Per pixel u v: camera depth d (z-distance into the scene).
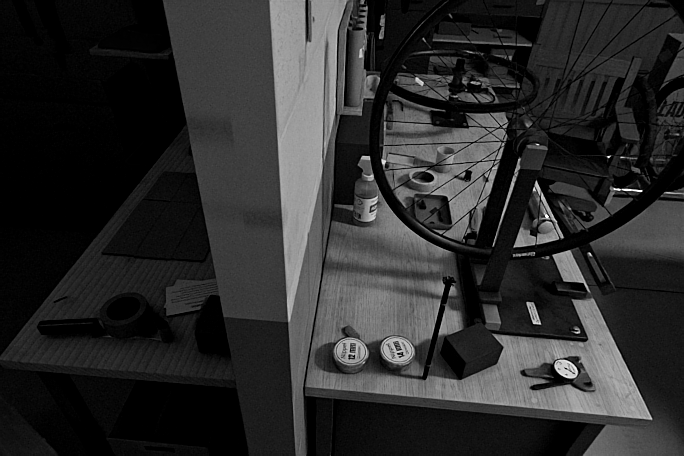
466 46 4.823
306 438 1.122
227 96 0.454
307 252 0.829
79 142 2.283
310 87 0.696
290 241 0.612
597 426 0.994
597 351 1.035
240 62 0.432
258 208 0.538
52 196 2.509
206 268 1.315
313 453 1.436
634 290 2.442
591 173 2.425
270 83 0.442
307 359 0.988
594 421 0.931
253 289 0.625
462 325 1.080
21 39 2.322
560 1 4.484
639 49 4.696
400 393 0.933
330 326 1.063
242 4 0.401
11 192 2.516
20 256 2.481
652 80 3.333
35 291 2.286
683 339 2.193
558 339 1.057
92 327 1.095
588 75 2.611
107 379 1.915
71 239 2.605
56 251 2.522
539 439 1.125
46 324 1.082
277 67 0.442
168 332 1.090
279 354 0.711
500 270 1.046
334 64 1.103
